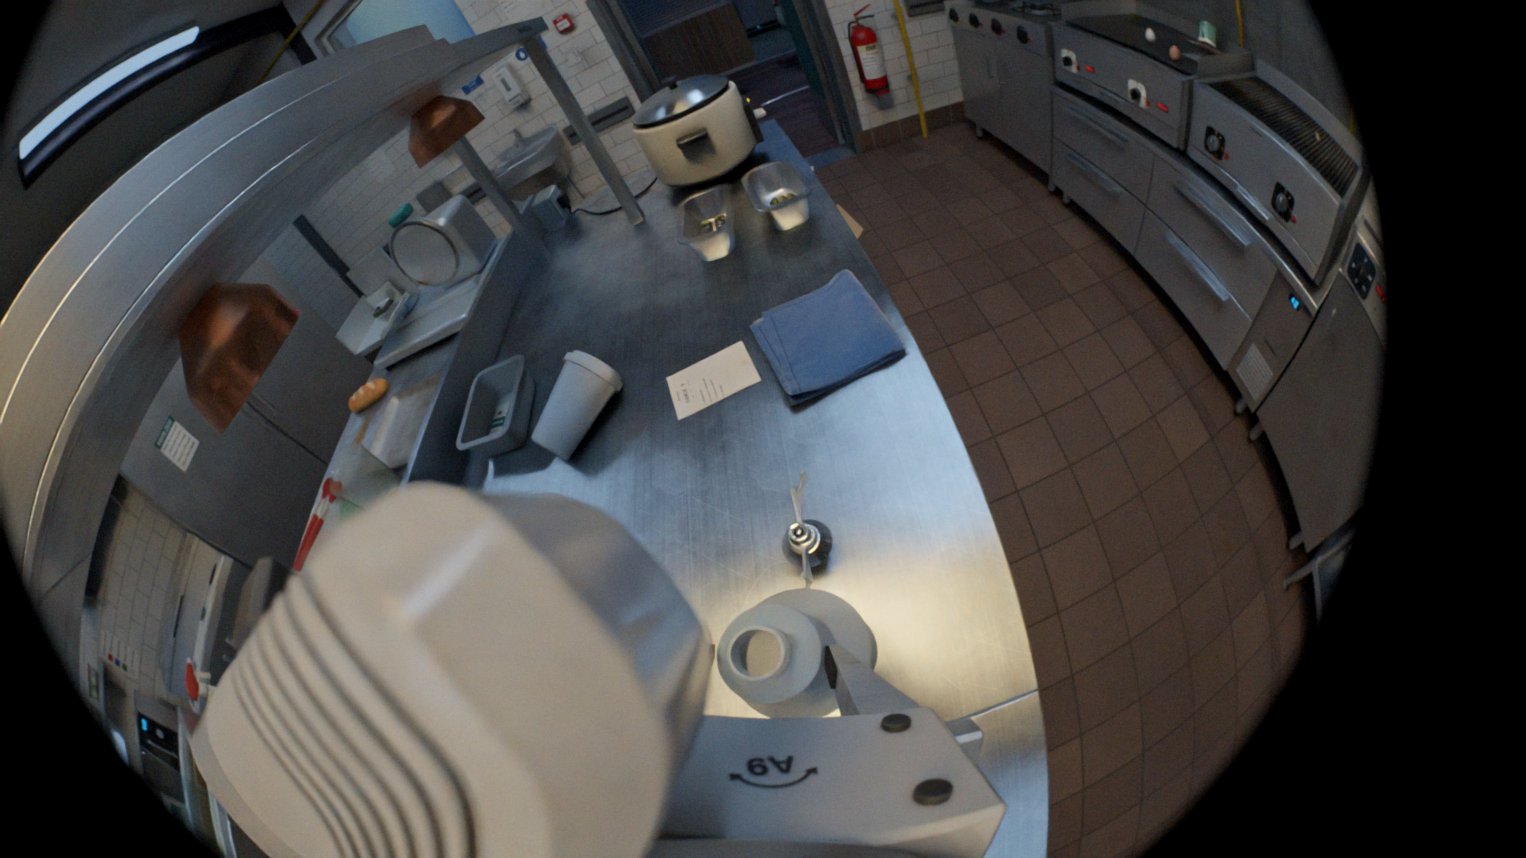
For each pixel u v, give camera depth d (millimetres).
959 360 1336
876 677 108
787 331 571
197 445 1043
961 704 211
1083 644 557
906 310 1587
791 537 322
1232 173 421
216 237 133
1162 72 558
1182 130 588
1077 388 1028
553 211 1181
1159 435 751
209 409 189
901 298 1637
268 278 1662
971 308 1443
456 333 1063
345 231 2707
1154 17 697
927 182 2041
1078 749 341
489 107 2231
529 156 2154
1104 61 804
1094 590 635
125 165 945
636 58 2222
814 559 330
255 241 268
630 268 883
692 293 738
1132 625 489
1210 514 481
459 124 564
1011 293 1388
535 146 2337
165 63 734
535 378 768
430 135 549
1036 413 1067
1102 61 814
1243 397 509
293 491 1481
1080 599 647
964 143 2130
